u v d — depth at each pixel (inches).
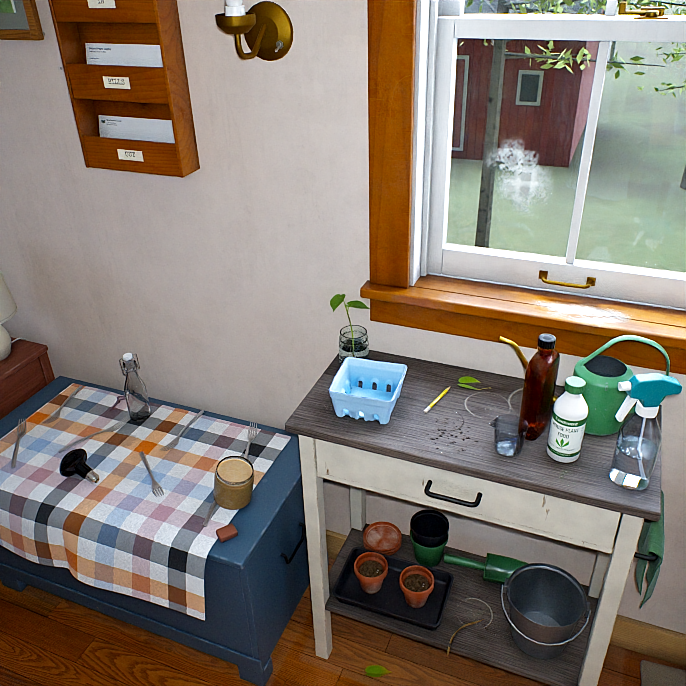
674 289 54.37
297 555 71.21
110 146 61.86
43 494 65.17
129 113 62.17
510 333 57.96
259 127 58.17
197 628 67.96
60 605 77.79
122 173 66.38
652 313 54.52
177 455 69.61
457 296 58.09
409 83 50.77
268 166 59.72
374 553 67.93
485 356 60.78
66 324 80.93
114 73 57.86
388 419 54.09
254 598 62.43
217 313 70.69
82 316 79.10
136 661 71.44
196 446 70.76
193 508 62.95
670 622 67.76
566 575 62.06
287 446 70.53
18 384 79.82
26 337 85.16
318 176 58.32
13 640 74.05
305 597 77.75
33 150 69.35
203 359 74.88
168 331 74.82
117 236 70.75
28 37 61.32
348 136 55.46
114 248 71.76
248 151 59.75
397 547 71.30
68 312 79.71
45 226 74.11
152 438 72.01
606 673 68.72
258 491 64.91
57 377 83.17
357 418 54.89
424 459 50.86
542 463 49.78
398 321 61.75
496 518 52.01
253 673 67.78
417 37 49.61
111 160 62.61
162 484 65.92
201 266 68.37
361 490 71.73
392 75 50.96
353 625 74.38
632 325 52.98
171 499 64.05
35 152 69.38
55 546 63.47
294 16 52.32
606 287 56.43
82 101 61.82
